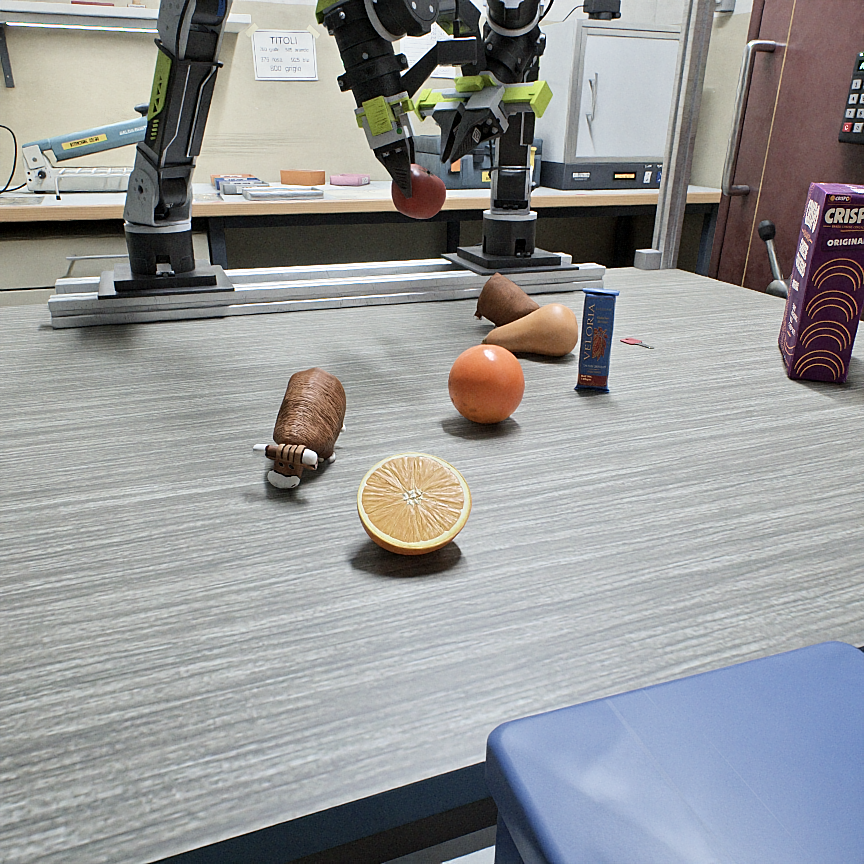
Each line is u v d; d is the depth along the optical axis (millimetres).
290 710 377
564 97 2359
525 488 608
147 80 2342
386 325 1076
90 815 319
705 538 540
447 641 429
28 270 1907
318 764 346
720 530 550
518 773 198
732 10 2460
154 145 993
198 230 2047
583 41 2273
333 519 557
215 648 420
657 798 191
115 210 1878
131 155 2406
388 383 842
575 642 430
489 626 442
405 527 495
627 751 205
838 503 592
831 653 245
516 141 1200
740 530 551
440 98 904
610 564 506
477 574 493
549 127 2468
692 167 2746
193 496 587
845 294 823
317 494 593
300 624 441
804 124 1451
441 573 493
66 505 570
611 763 201
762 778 197
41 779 336
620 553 519
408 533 492
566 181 2431
